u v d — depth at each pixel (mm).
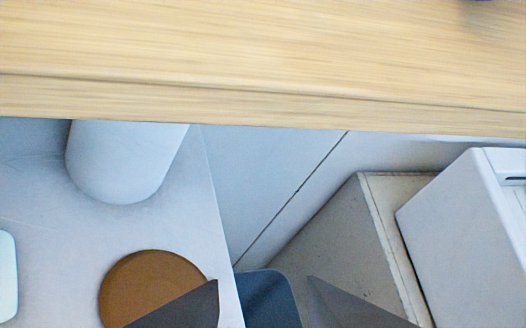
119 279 552
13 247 526
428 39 200
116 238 591
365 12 193
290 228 1302
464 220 936
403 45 191
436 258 993
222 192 1075
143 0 153
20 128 612
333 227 1195
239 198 1114
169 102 151
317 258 1250
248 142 948
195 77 146
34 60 128
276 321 1248
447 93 187
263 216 1213
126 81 139
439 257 986
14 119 615
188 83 146
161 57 144
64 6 140
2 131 602
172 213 634
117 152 537
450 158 1194
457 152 1177
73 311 534
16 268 516
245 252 1365
